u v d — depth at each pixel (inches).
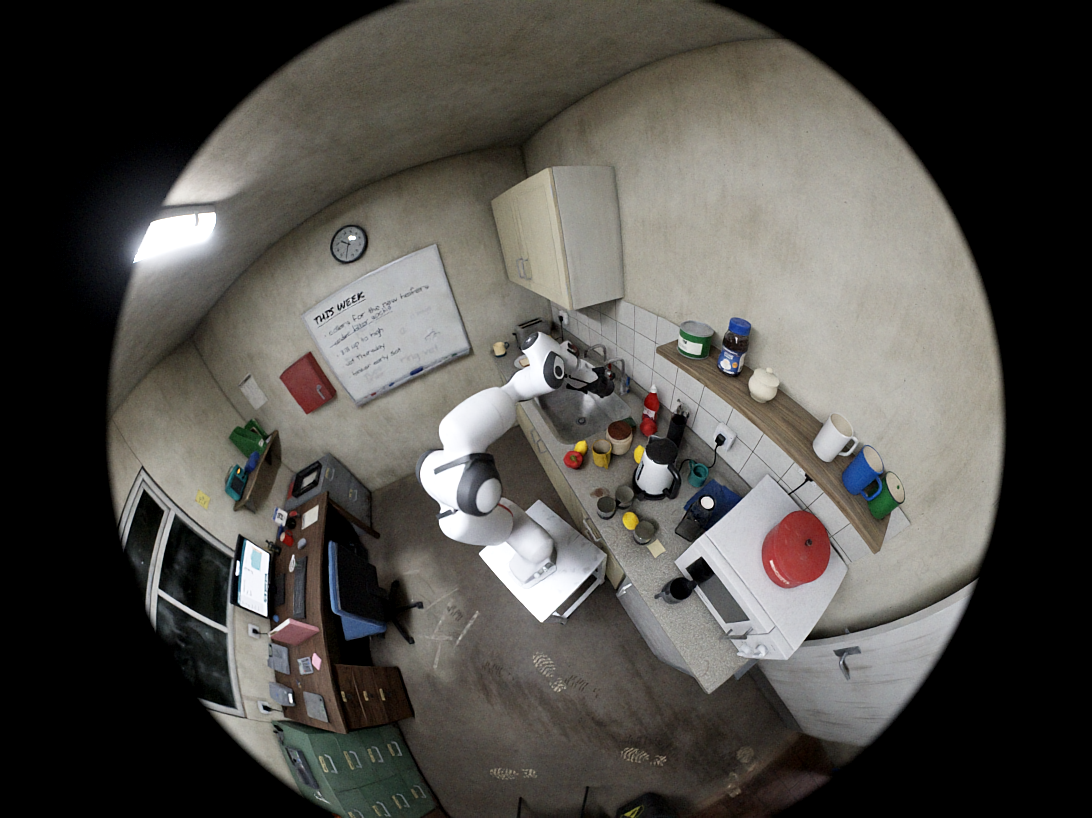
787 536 16.56
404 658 44.62
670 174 20.23
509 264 59.68
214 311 21.34
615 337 52.75
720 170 14.62
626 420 47.91
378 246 44.66
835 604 15.66
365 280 47.94
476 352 77.44
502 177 46.33
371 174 27.93
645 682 37.49
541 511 44.31
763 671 25.35
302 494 56.32
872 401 11.33
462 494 16.66
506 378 66.24
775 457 26.00
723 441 32.88
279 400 50.18
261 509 41.91
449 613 55.75
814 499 20.58
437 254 53.21
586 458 44.81
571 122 24.93
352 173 22.72
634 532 32.22
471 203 48.39
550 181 25.73
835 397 15.71
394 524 78.10
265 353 40.52
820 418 18.24
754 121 6.79
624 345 51.00
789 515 17.87
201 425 23.04
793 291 16.11
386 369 65.72
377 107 8.54
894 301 5.91
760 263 18.03
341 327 51.41
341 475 71.45
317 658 21.84
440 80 8.34
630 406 52.14
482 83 11.45
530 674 42.95
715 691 30.29
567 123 25.72
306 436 61.95
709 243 22.49
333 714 13.13
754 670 28.43
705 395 35.53
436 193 42.69
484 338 75.74
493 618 54.58
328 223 33.17
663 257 30.45
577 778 18.60
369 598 38.67
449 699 36.87
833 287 11.63
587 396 66.30
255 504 39.94
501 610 56.12
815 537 15.18
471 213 50.28
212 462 25.76
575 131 26.12
